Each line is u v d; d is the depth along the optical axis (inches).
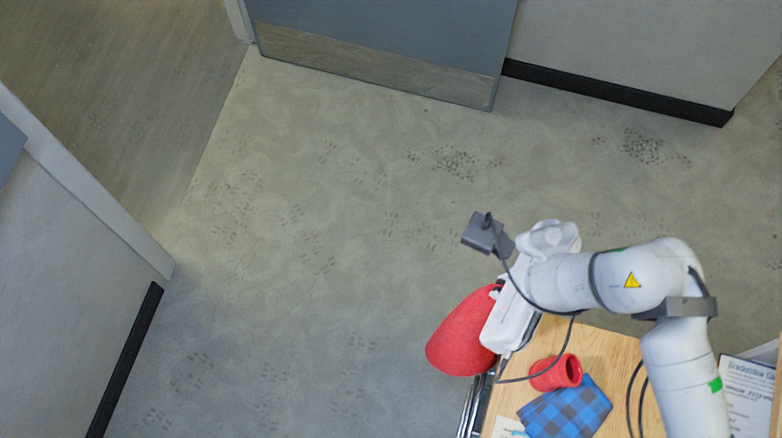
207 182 93.03
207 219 91.20
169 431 82.08
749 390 47.43
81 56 100.53
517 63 93.67
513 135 94.04
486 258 88.20
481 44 81.80
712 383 28.96
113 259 73.90
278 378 83.82
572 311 35.68
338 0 82.26
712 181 90.86
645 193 90.57
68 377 71.36
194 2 103.19
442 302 86.41
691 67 84.85
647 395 52.85
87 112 97.30
